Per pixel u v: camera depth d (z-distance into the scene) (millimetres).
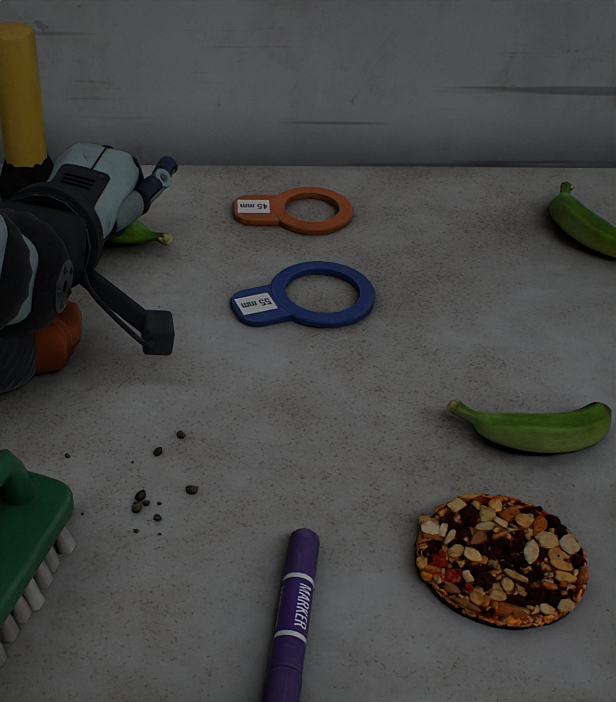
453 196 823
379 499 580
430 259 757
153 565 547
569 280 735
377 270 748
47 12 800
